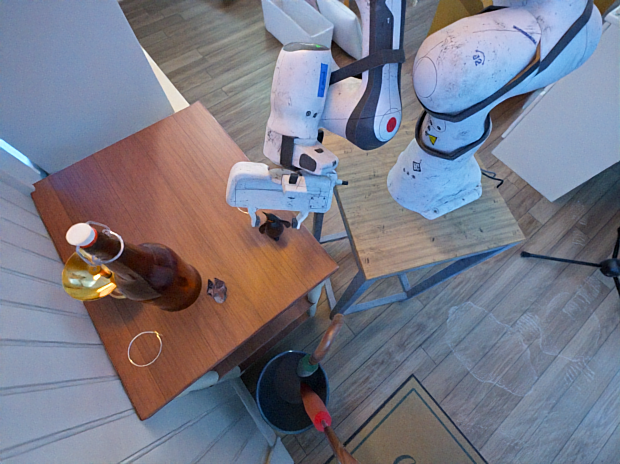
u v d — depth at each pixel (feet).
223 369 2.890
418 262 2.070
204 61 6.752
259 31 7.228
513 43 1.122
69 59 2.050
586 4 1.147
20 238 1.747
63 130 2.367
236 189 1.689
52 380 1.296
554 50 1.174
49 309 1.589
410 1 7.920
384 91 1.403
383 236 2.139
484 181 2.358
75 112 2.324
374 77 1.357
